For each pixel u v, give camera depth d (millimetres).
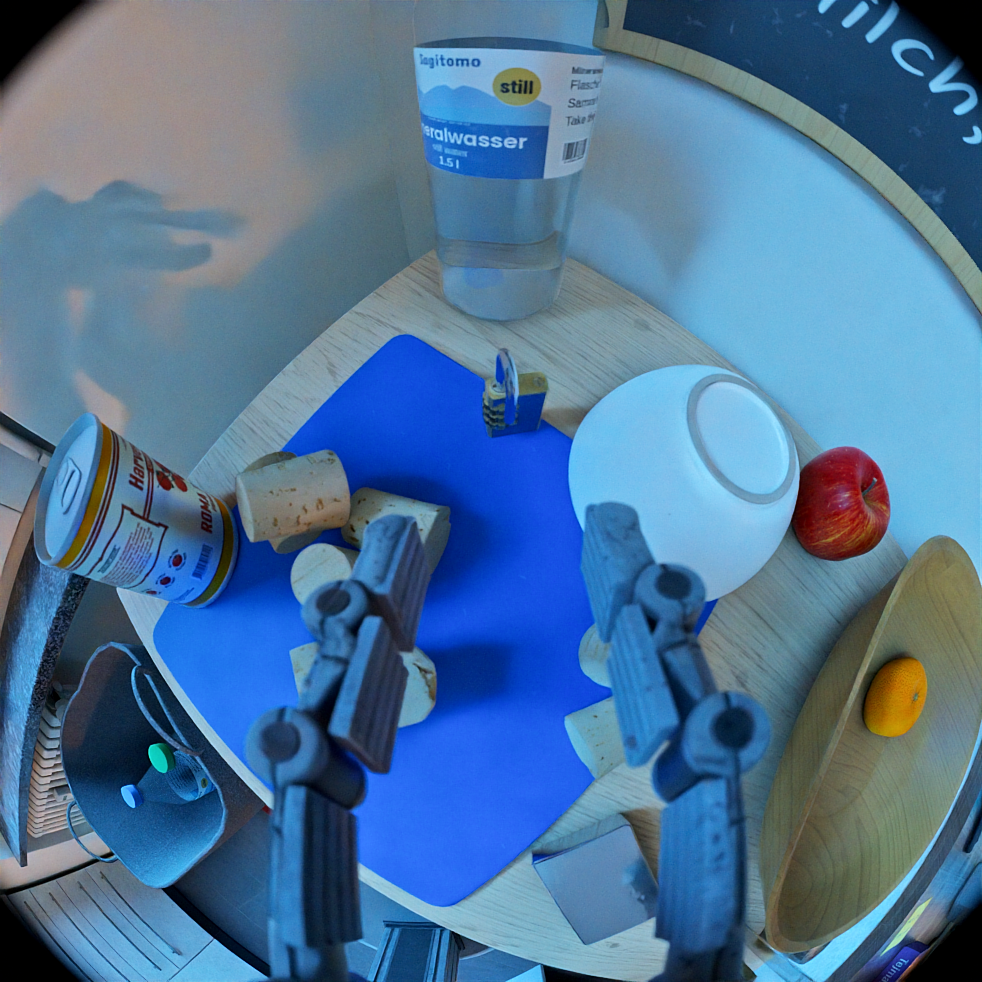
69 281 125
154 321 228
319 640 69
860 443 215
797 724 135
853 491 151
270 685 171
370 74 195
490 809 154
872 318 143
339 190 297
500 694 175
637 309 256
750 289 210
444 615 187
